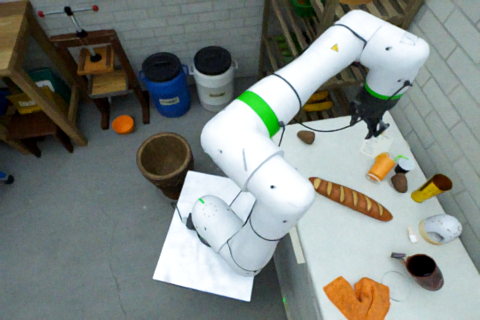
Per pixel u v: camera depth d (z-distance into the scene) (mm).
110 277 1723
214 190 1190
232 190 1190
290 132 1218
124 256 1783
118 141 2204
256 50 2282
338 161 1148
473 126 965
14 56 1443
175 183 1636
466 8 924
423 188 995
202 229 887
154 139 1694
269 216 553
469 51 937
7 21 1548
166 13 1871
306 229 1013
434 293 910
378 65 637
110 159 2126
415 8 1082
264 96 583
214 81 2011
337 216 1036
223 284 1013
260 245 674
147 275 1728
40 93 1670
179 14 1893
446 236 911
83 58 1816
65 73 2074
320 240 994
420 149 1230
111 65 1804
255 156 533
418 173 1120
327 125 1235
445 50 1027
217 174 2061
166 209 1933
